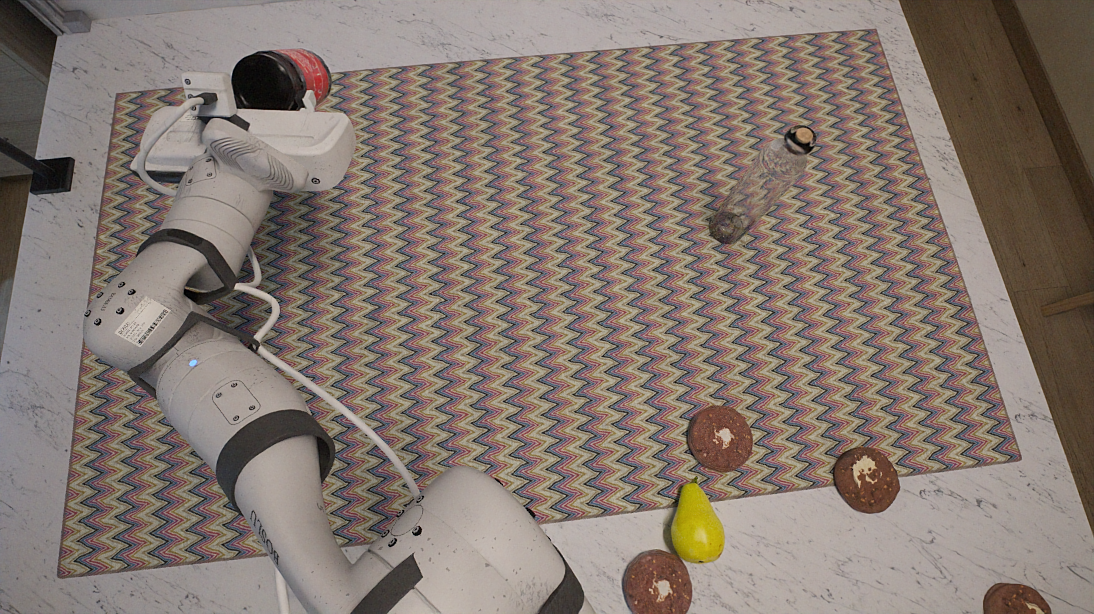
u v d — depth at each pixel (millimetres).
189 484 781
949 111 1926
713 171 938
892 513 785
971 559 768
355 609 251
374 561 271
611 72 993
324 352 839
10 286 1691
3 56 1233
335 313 857
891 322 866
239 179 504
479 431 809
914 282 886
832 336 858
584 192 923
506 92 977
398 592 253
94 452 791
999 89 1957
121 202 906
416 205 912
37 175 906
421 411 816
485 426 811
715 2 1044
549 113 966
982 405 830
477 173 930
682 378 836
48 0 950
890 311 871
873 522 781
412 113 962
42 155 930
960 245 907
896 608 749
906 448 810
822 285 882
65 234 889
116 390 817
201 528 764
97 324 390
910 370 844
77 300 857
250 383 363
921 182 939
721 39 1019
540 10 1032
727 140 956
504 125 958
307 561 278
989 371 845
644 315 863
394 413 814
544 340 849
